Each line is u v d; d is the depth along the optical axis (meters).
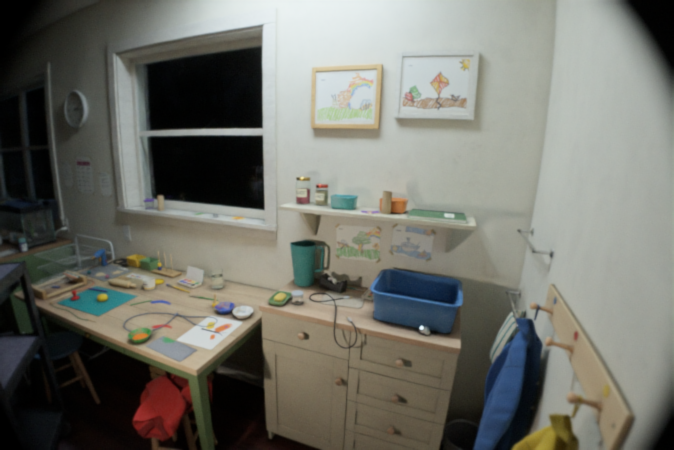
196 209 2.223
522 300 1.407
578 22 0.922
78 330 1.601
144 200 2.235
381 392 1.458
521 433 1.007
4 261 2.152
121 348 1.482
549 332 0.989
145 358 1.438
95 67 2.122
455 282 1.552
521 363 0.948
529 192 1.402
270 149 1.778
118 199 2.307
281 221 1.880
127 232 2.368
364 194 1.669
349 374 1.485
